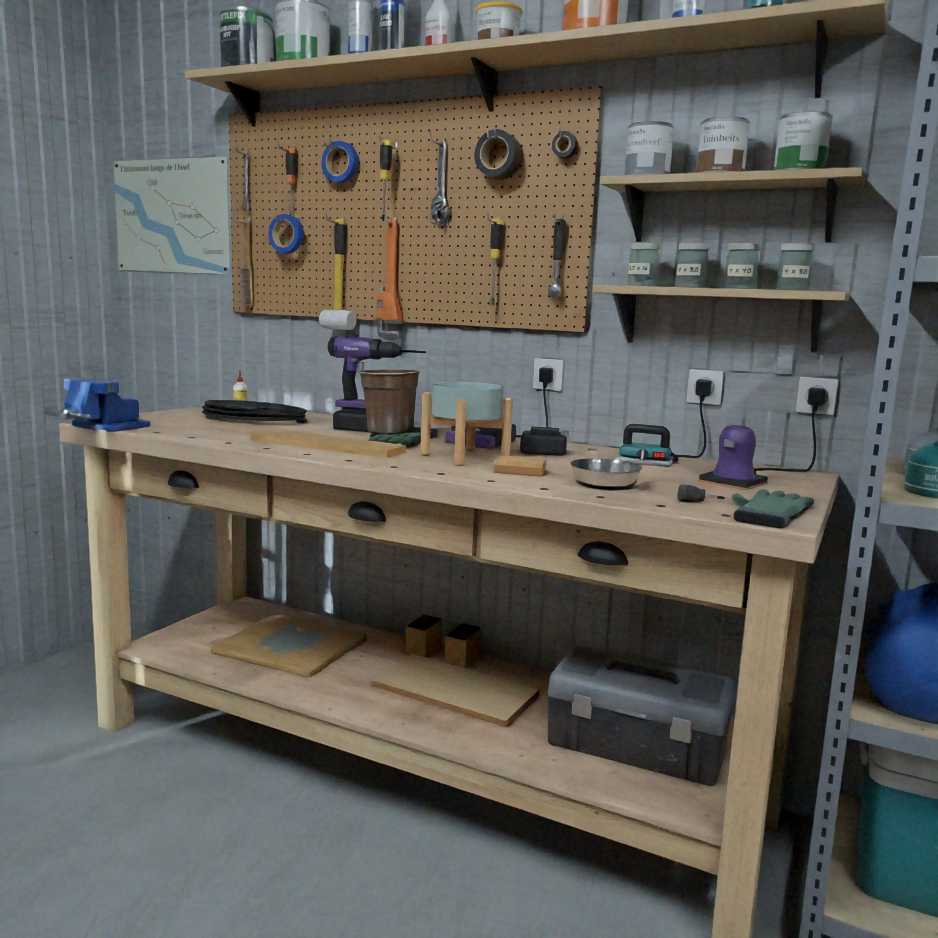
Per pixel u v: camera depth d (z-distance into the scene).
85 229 2.816
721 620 2.168
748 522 1.490
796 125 1.787
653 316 2.123
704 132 1.883
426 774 1.968
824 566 2.036
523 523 1.732
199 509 2.945
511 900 1.812
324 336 2.590
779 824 2.120
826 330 1.950
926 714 1.573
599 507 1.591
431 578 2.558
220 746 2.370
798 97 1.899
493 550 1.774
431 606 2.575
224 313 2.755
